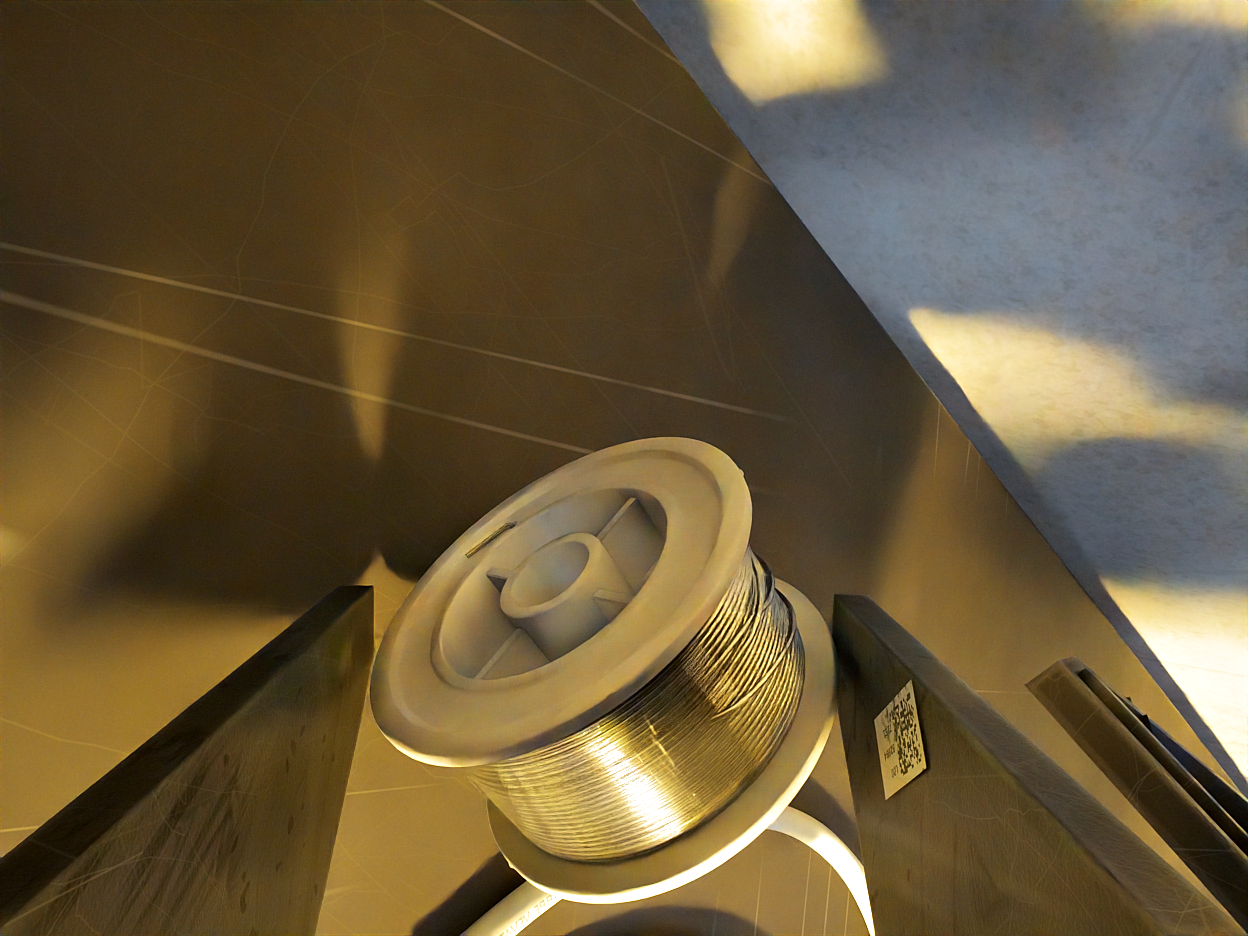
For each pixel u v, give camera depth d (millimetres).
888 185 197
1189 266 182
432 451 132
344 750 107
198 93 110
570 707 90
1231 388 208
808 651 118
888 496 212
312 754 95
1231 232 171
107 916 56
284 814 87
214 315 111
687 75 164
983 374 244
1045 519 302
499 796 106
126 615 106
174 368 109
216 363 112
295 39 117
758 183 178
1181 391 216
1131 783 90
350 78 122
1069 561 322
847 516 201
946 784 80
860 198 204
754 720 104
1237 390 208
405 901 132
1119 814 314
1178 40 143
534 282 143
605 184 152
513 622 110
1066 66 155
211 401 112
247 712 78
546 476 136
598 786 98
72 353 102
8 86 97
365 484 125
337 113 121
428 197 130
